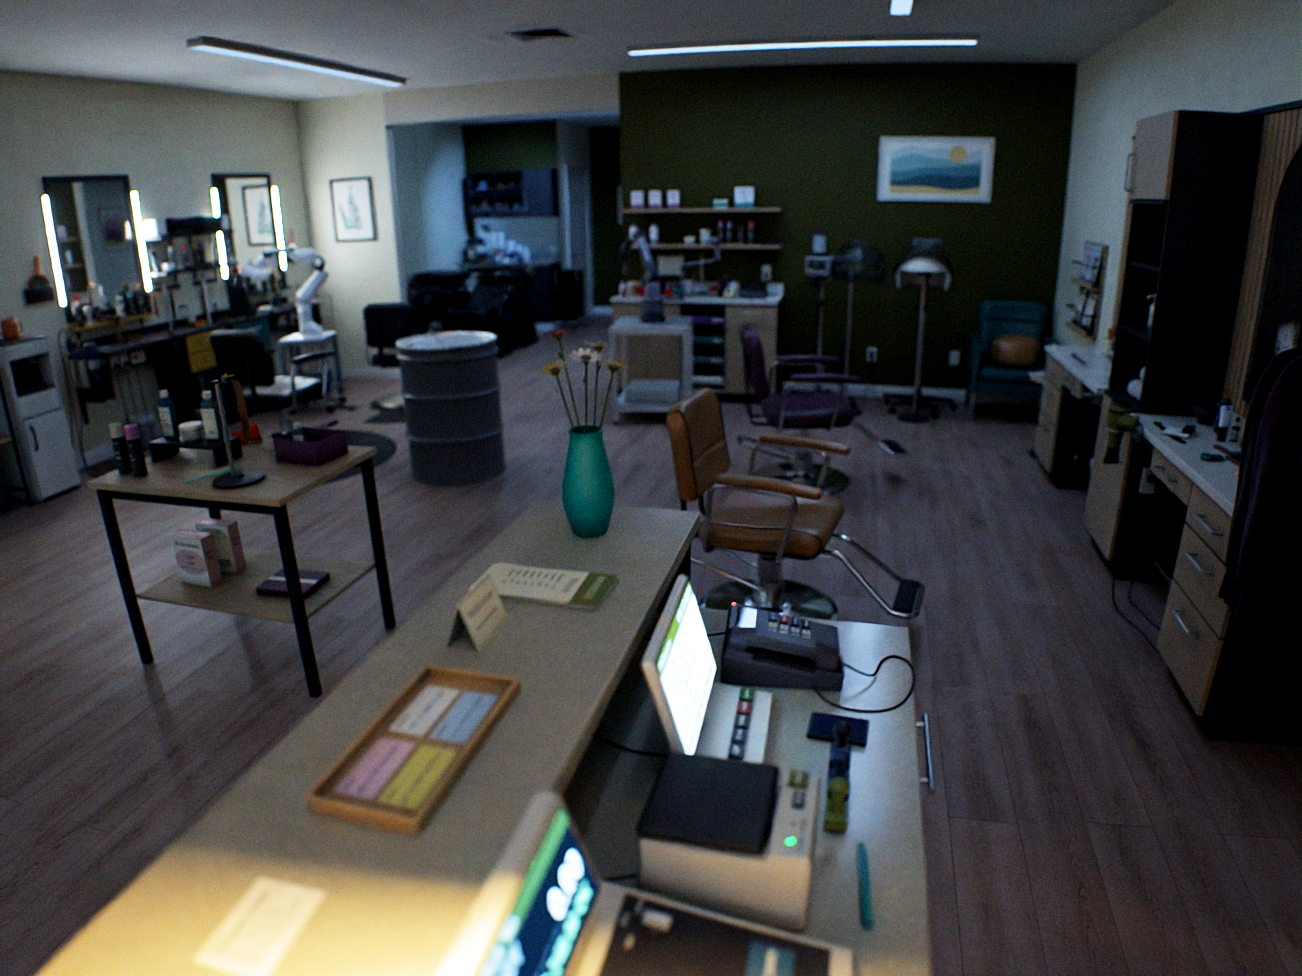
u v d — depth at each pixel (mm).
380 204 7576
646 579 1275
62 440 4918
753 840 842
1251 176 2966
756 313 6589
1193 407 3204
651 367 6953
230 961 602
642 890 900
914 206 6486
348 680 1006
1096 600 3454
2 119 4602
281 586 2978
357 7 4061
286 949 618
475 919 601
